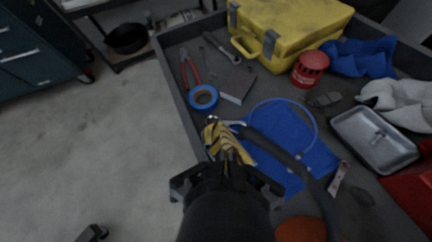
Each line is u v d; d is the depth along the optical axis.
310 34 0.407
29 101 1.628
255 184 0.191
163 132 1.302
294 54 0.440
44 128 1.442
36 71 1.339
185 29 0.582
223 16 0.606
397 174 0.298
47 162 1.273
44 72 1.366
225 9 0.593
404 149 0.347
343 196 0.321
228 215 0.103
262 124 0.416
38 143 1.370
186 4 1.908
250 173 0.197
